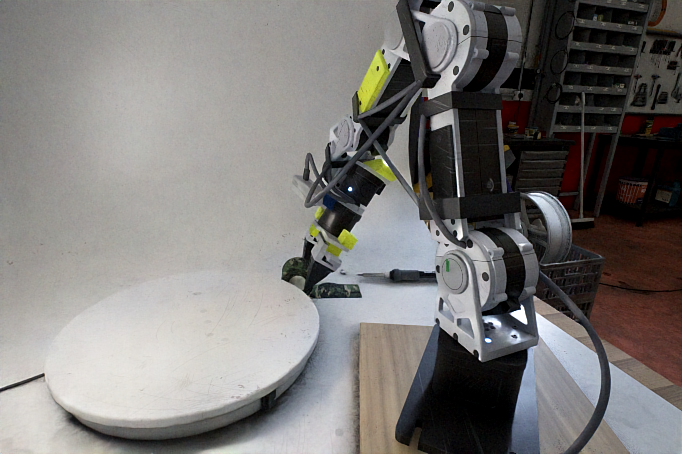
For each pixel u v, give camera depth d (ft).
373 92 1.653
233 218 2.814
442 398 1.331
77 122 2.588
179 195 2.784
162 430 1.199
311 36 2.871
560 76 11.395
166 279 1.998
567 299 1.189
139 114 2.685
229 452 1.208
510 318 1.369
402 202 3.268
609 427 1.284
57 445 1.209
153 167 2.765
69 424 1.287
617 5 11.242
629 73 12.157
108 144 2.671
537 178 10.787
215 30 2.669
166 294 1.850
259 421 1.327
